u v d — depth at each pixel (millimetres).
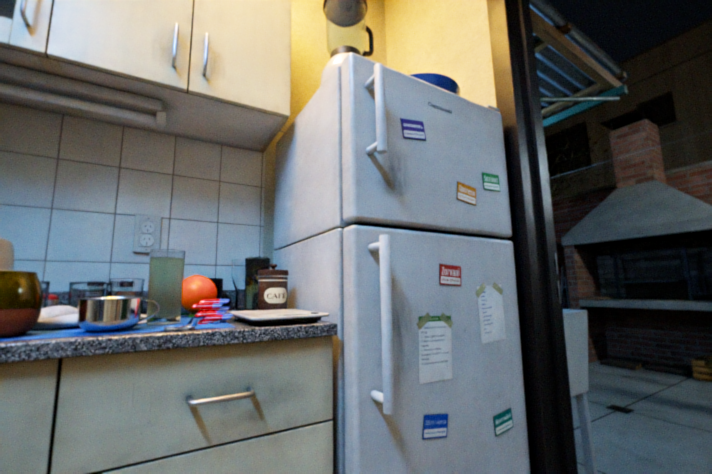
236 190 1205
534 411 908
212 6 925
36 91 782
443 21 1325
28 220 907
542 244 994
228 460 557
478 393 802
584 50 1734
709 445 1888
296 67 1404
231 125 1053
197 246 1115
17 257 886
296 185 999
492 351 846
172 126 1052
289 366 631
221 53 921
